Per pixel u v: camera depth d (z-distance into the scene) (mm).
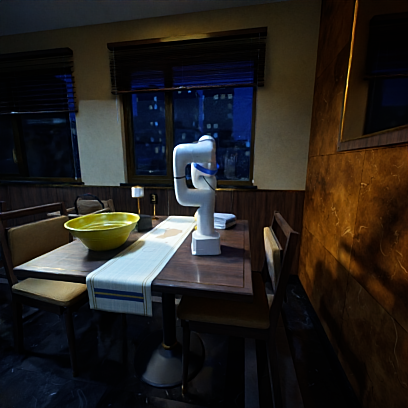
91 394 1065
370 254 903
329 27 1455
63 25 1977
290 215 1941
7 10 1786
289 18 1686
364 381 913
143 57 1935
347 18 1192
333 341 1223
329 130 1391
